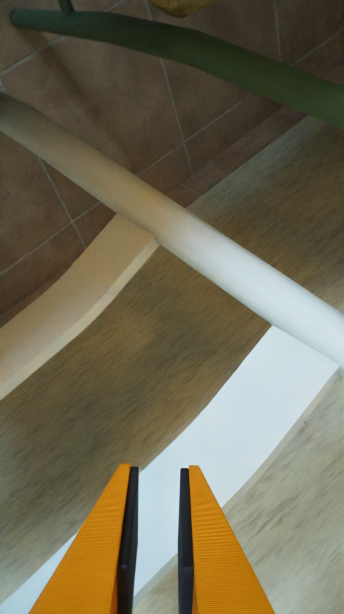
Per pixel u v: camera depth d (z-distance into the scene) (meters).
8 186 1.025
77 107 1.033
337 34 1.379
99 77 1.030
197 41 0.545
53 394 0.984
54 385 0.997
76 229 1.174
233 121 1.303
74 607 0.084
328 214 1.090
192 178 1.287
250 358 0.312
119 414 0.915
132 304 1.079
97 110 1.062
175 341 0.985
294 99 0.474
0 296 1.136
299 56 1.333
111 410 0.925
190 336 0.983
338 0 1.321
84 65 1.000
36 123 0.471
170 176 1.265
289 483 0.759
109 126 1.097
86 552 0.096
